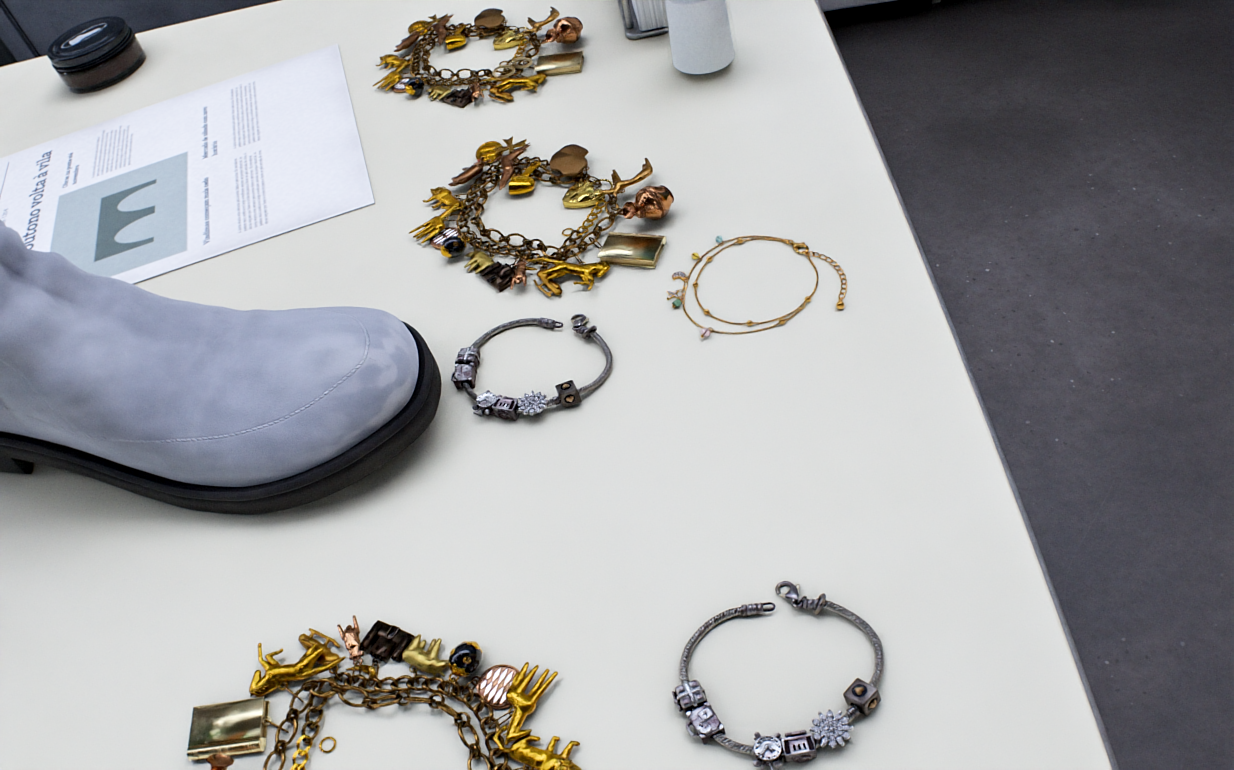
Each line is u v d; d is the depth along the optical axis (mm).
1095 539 1118
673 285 469
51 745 363
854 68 1813
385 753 340
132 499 440
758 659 340
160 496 425
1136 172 1504
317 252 535
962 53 1789
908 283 443
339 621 379
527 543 388
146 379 401
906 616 340
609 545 381
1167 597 1055
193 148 630
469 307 484
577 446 415
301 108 637
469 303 485
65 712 372
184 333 418
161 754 353
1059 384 1269
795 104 547
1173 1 1794
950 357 411
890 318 431
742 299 455
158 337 414
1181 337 1282
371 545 400
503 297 484
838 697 326
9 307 383
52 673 385
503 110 594
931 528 361
